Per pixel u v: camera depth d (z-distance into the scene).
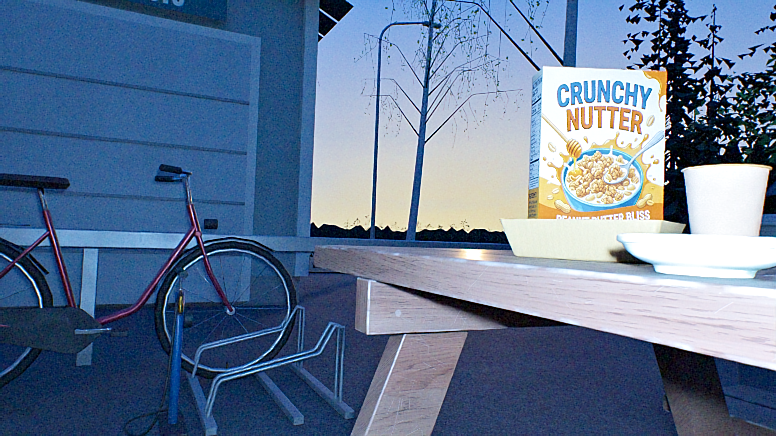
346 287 7.634
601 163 0.886
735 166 0.615
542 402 2.514
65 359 3.014
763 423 0.988
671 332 0.278
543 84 0.887
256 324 4.319
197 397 2.300
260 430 2.025
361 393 2.537
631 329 0.300
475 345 3.794
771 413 1.052
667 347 0.915
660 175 0.888
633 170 0.887
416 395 0.704
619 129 0.888
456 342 0.731
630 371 3.217
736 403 1.106
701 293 0.265
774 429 0.962
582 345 3.967
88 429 1.994
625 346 4.005
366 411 0.694
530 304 0.375
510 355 3.511
